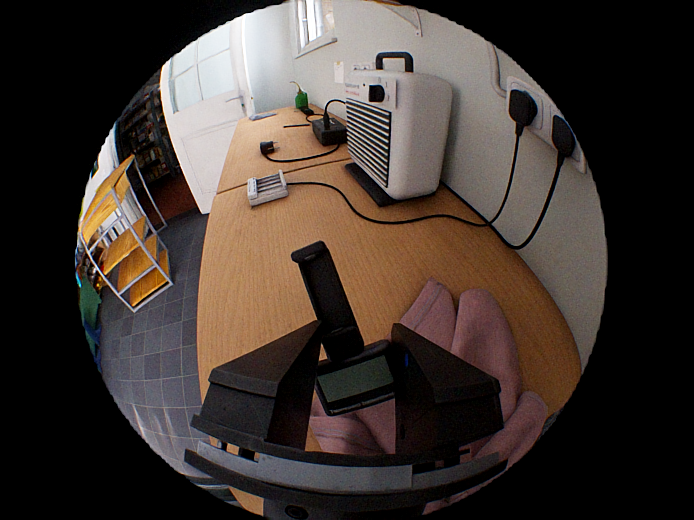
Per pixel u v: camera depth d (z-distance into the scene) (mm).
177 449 645
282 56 1300
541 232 246
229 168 583
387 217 374
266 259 326
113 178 804
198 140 1446
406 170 325
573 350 171
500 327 192
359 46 487
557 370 165
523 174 247
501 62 151
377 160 353
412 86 225
